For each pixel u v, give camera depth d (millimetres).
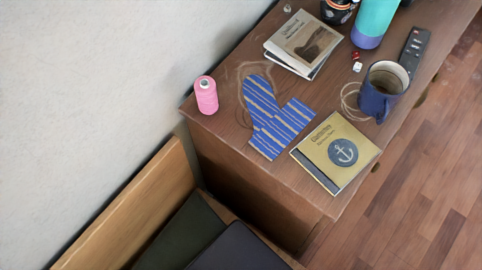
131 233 994
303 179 789
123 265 1081
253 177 927
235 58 907
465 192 1566
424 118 1699
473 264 1453
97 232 831
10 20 435
